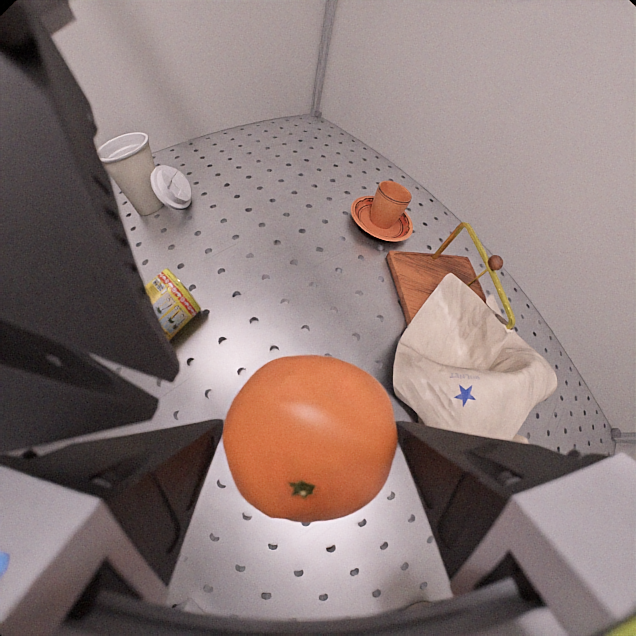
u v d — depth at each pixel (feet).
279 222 1.286
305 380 0.230
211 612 0.535
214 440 0.259
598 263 0.935
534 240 1.228
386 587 0.669
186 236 1.153
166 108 1.207
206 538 0.659
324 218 1.355
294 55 1.369
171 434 0.211
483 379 0.757
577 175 0.816
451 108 1.137
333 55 1.423
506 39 0.670
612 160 0.650
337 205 1.423
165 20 0.755
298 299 1.116
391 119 1.521
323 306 1.124
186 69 1.060
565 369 1.291
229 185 1.359
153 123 1.236
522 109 0.840
